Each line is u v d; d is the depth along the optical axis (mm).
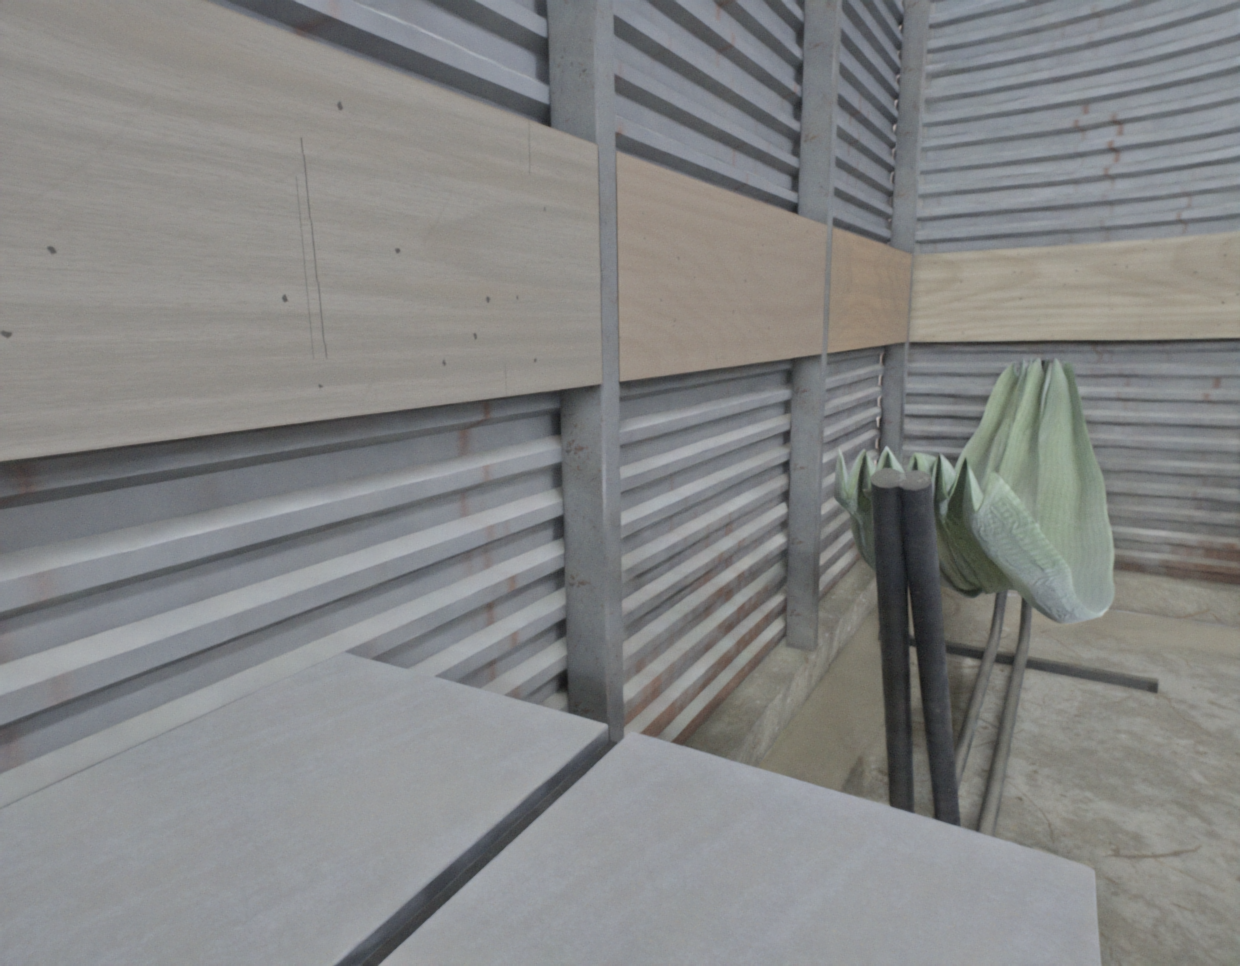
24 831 470
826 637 2346
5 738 624
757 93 1811
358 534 898
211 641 732
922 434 3165
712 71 1544
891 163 2884
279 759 532
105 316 558
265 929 384
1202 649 2531
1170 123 2650
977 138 2902
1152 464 2800
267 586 796
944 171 2988
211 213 617
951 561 1159
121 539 669
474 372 893
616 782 496
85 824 471
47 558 622
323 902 400
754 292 1622
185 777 514
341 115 714
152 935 385
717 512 1792
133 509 686
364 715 588
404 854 434
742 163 1769
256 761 530
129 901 408
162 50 580
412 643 987
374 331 764
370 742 550
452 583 1041
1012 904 392
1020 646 2407
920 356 3141
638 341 1216
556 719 575
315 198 697
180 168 595
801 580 2210
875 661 2449
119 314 566
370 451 904
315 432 810
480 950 367
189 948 375
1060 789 1787
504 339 934
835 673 2368
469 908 393
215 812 476
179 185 595
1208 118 2607
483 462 1046
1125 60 2664
